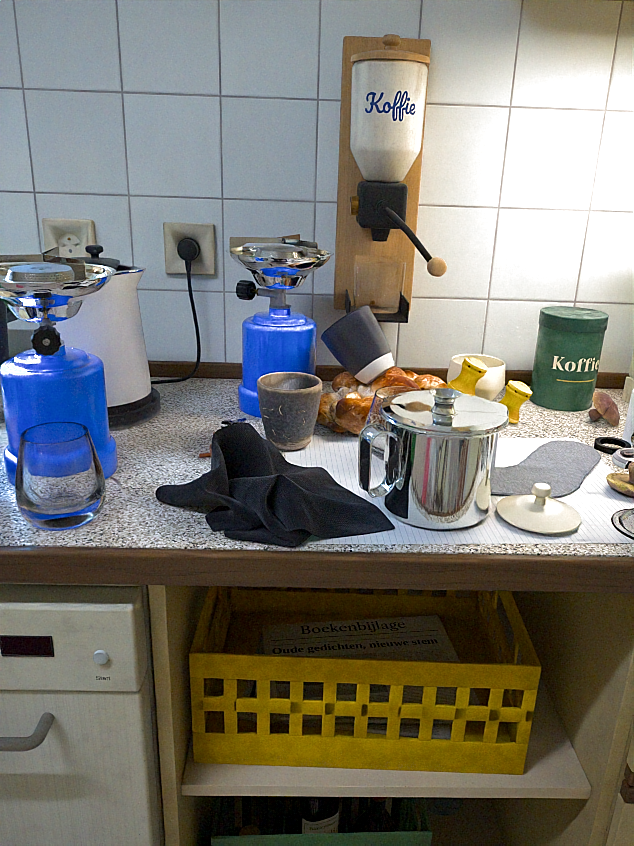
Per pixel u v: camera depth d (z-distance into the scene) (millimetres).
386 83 951
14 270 742
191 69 1063
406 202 1032
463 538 724
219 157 1108
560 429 1041
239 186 1124
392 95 956
